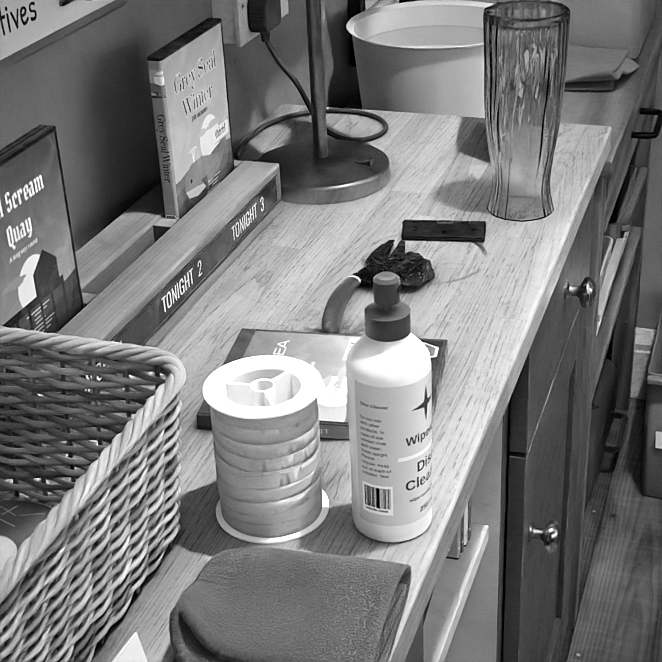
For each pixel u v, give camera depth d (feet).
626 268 7.033
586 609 6.485
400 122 4.952
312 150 4.471
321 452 2.924
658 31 6.764
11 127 3.363
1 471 2.774
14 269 2.952
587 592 6.600
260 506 2.597
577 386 5.184
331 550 2.602
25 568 1.955
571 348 4.834
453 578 3.894
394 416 2.458
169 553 2.617
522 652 4.517
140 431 2.288
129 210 3.833
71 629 2.208
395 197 4.273
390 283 2.388
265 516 2.609
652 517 7.140
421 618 2.545
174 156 3.699
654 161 7.544
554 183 4.320
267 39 4.589
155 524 2.496
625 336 7.893
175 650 2.210
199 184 3.890
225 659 2.221
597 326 6.026
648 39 6.638
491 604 4.279
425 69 5.246
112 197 3.945
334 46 5.798
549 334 4.195
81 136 3.718
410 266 3.641
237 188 3.953
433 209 4.166
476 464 2.923
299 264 3.835
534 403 4.053
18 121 3.392
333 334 3.341
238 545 2.631
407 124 4.927
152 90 3.595
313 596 2.357
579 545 6.103
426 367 2.457
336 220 4.121
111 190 3.933
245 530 2.645
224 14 4.466
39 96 3.476
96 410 2.618
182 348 3.398
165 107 3.610
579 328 5.004
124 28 3.888
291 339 3.325
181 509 2.752
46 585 2.067
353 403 2.495
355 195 4.264
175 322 3.511
